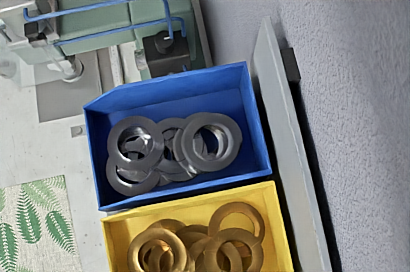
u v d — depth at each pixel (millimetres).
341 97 309
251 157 555
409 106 212
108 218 489
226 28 837
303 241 426
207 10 1122
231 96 571
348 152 316
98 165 543
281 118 424
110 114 566
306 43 364
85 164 1081
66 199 1060
